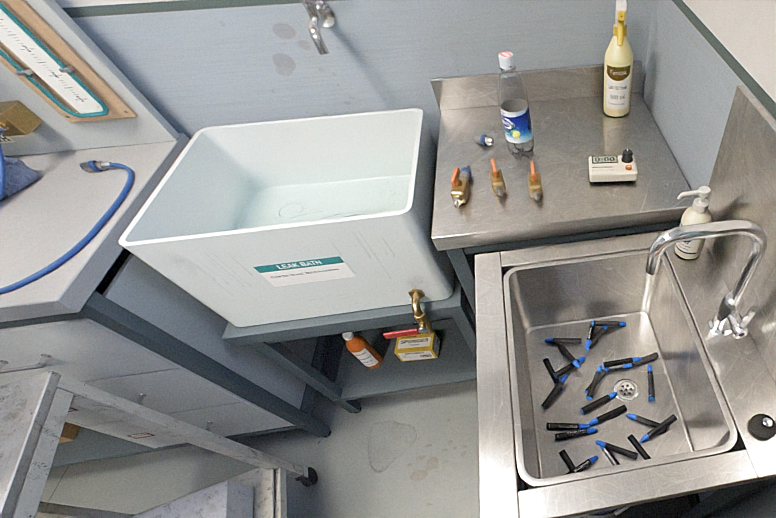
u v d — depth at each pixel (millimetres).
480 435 622
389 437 1514
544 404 882
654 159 979
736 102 651
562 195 900
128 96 941
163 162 992
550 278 873
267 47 957
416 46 1008
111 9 856
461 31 998
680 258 840
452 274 1122
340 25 947
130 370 979
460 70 1070
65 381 746
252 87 1020
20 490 626
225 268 873
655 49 1046
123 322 850
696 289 791
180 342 971
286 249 859
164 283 991
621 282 930
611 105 1069
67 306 750
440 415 1564
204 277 883
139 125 995
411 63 1037
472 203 886
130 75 956
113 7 854
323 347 1571
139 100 955
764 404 649
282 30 936
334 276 948
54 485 1421
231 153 1096
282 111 1078
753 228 520
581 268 864
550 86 1119
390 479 1426
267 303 984
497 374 684
